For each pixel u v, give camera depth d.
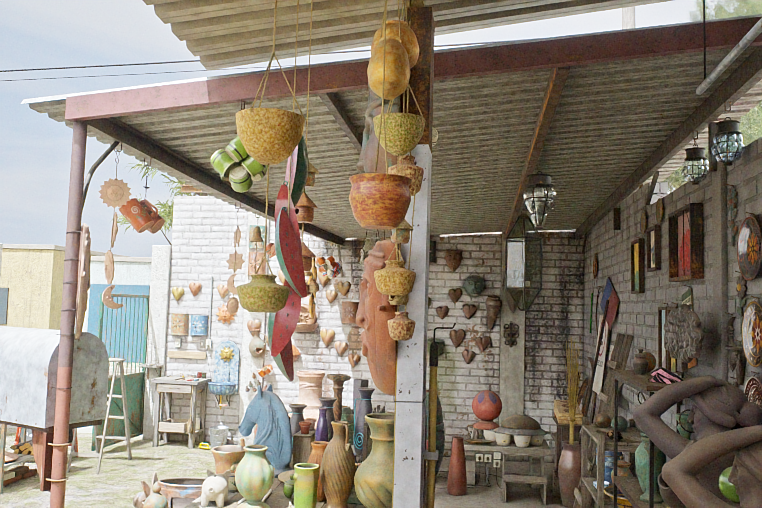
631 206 6.130
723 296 3.704
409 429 2.332
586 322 8.580
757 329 3.266
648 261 5.318
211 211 9.624
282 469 4.280
